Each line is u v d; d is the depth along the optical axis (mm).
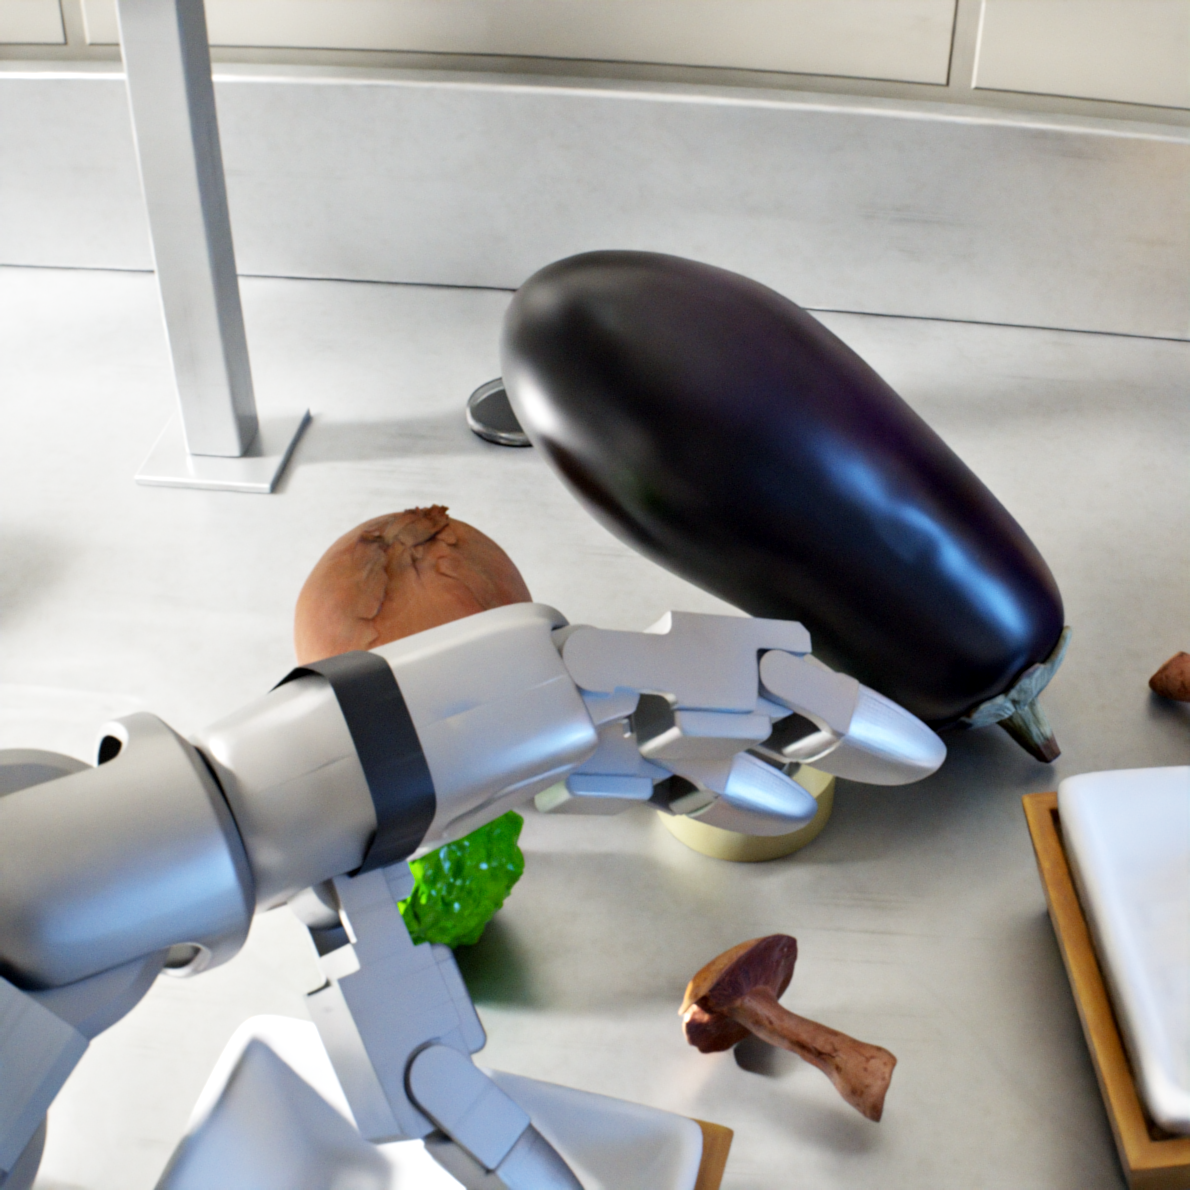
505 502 609
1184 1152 372
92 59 683
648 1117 354
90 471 603
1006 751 527
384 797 302
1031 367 719
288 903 331
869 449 463
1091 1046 408
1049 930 470
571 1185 325
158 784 289
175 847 285
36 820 274
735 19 678
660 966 448
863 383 471
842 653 487
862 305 739
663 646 348
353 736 301
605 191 704
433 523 476
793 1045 406
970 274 729
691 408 442
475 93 676
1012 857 491
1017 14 676
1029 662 494
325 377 667
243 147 689
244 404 607
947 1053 433
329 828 305
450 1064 317
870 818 499
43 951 267
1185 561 616
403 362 681
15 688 506
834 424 457
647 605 570
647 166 697
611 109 681
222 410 597
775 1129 409
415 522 470
